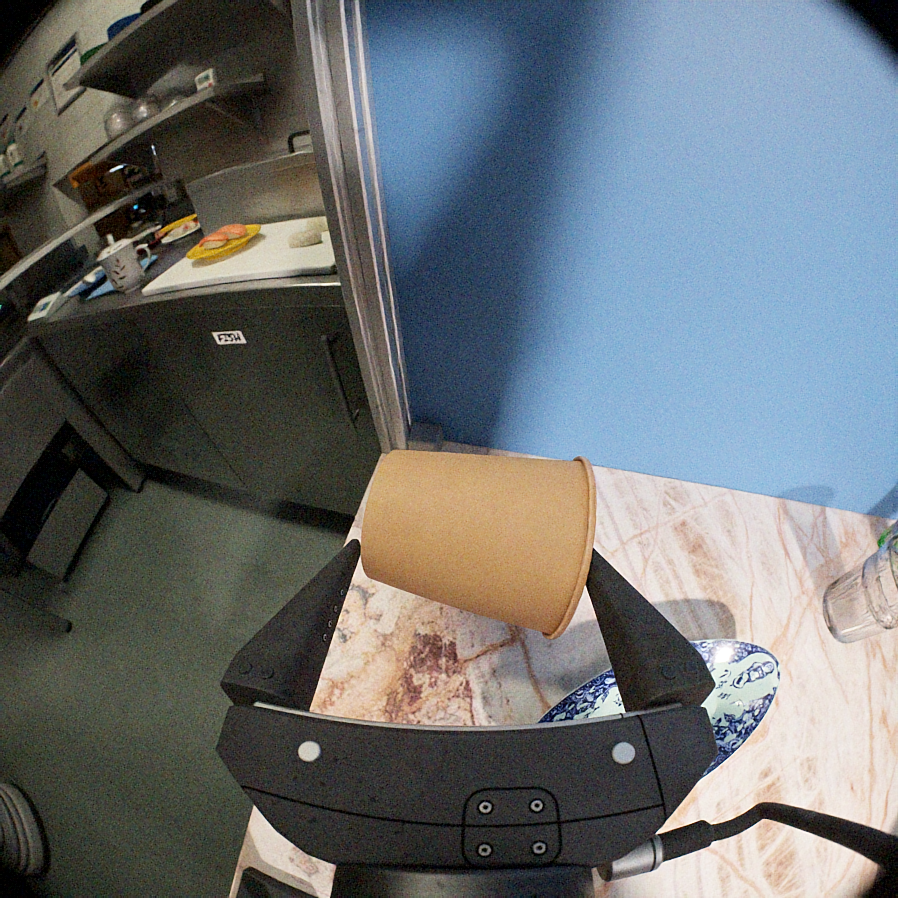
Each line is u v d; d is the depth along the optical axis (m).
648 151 0.137
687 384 0.251
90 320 0.528
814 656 0.205
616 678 0.100
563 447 0.347
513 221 0.194
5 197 0.676
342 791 0.056
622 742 0.062
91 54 0.302
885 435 0.198
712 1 0.052
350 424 0.609
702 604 0.259
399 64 0.126
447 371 0.307
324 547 1.102
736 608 0.251
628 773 0.055
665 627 0.097
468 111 0.145
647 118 0.122
